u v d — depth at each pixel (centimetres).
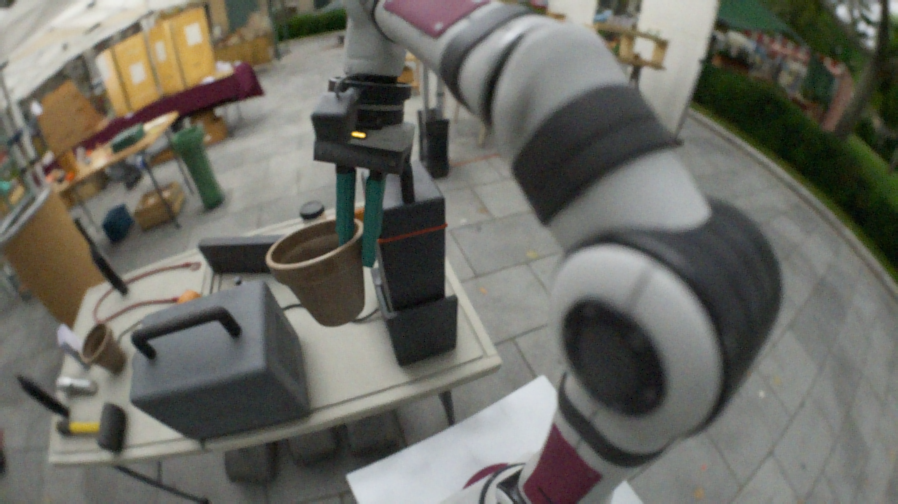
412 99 363.9
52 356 100.9
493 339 147.5
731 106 403.9
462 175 242.2
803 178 312.1
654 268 7.0
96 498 61.9
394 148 25.0
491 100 10.7
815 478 82.7
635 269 7.4
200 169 184.3
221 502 84.9
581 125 8.5
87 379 44.2
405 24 14.2
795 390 120.7
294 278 28.9
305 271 28.6
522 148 10.6
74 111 159.7
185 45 210.1
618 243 8.1
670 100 320.5
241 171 247.0
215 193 203.5
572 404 13.1
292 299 68.2
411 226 38.8
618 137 8.1
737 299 6.3
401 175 34.5
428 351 58.5
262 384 38.7
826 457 88.3
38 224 75.6
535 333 150.4
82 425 34.2
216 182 203.8
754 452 101.9
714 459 103.5
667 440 10.0
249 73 301.3
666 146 8.4
